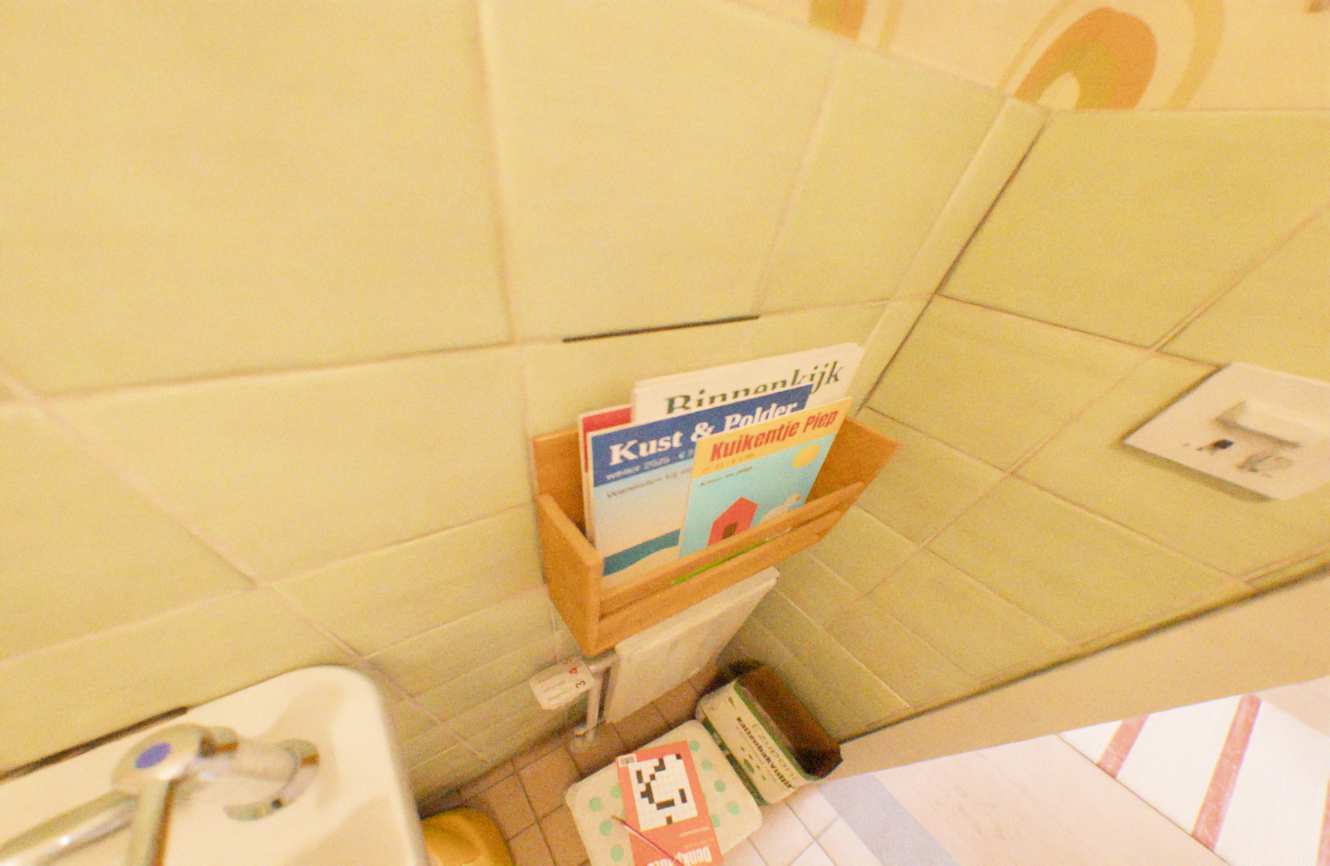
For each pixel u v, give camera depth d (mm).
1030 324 338
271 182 127
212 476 179
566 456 275
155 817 162
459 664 433
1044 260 317
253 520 203
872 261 302
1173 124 251
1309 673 282
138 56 102
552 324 209
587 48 142
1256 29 224
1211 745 1020
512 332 202
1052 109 285
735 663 991
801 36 172
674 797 750
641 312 231
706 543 412
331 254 146
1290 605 277
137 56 102
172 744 181
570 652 587
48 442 144
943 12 203
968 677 506
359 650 325
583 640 346
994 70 244
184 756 178
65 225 114
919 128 238
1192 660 327
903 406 444
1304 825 900
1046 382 343
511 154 152
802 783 683
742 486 376
